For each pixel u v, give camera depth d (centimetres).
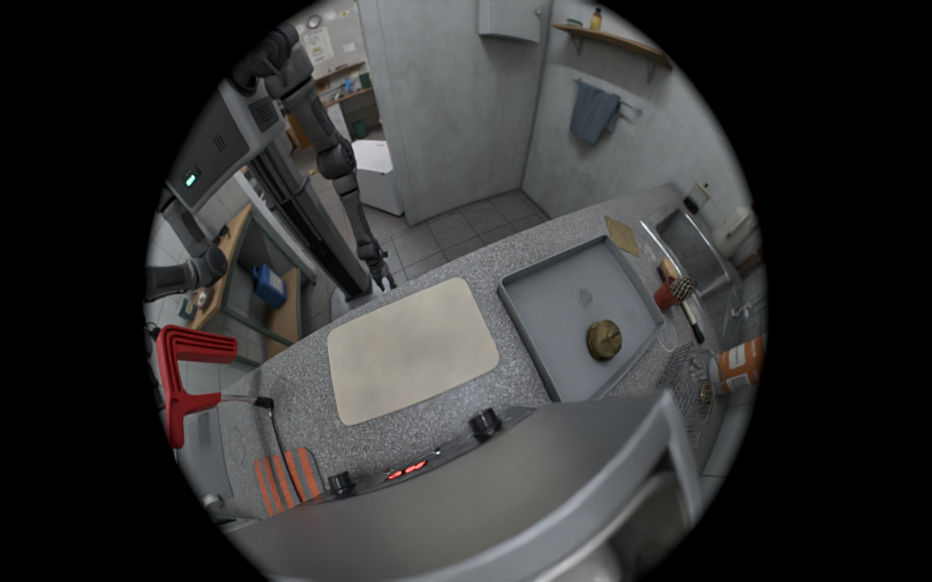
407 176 121.7
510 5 33.6
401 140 98.3
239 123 13.4
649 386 20.9
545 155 129.5
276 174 37.1
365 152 145.7
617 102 52.8
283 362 24.8
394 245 153.1
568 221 35.0
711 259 35.7
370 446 20.4
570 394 21.8
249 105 13.5
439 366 24.4
